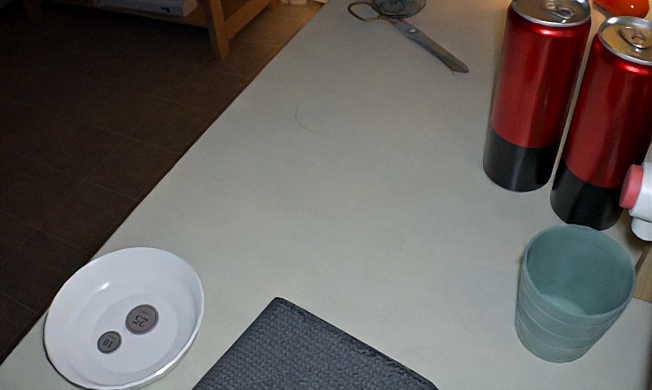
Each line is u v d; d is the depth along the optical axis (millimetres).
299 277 414
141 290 405
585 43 363
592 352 352
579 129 374
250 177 490
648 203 256
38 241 1663
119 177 1839
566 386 338
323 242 435
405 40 627
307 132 527
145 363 364
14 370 370
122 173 1851
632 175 261
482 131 512
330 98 561
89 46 2461
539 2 372
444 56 584
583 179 388
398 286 402
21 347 383
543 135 407
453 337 370
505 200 452
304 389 323
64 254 1621
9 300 1513
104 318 391
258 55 2291
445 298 392
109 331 381
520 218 437
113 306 398
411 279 405
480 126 517
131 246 444
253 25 2467
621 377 338
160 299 400
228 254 433
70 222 1711
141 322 385
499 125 423
